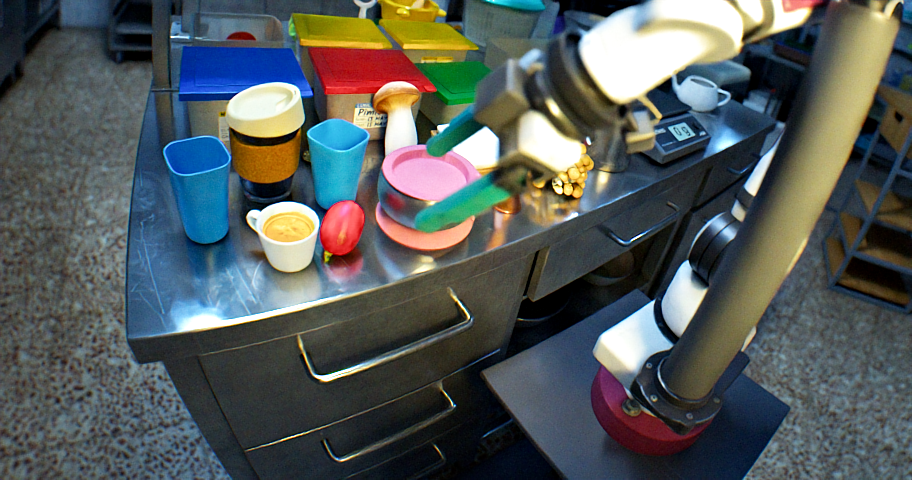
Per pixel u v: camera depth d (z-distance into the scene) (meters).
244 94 0.402
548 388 0.455
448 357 0.486
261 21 0.910
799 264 1.952
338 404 0.361
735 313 0.282
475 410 0.595
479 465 0.733
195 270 0.274
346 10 2.517
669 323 0.403
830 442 0.909
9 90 0.971
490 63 1.150
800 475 0.794
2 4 0.863
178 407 0.525
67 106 1.165
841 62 0.249
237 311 0.261
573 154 0.255
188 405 0.231
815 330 1.466
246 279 0.297
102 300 0.628
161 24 0.484
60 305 0.518
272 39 0.824
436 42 0.860
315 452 0.347
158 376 0.562
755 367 1.244
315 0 2.346
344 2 2.491
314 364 0.325
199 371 0.242
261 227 0.323
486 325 0.525
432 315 0.437
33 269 0.531
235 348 0.255
